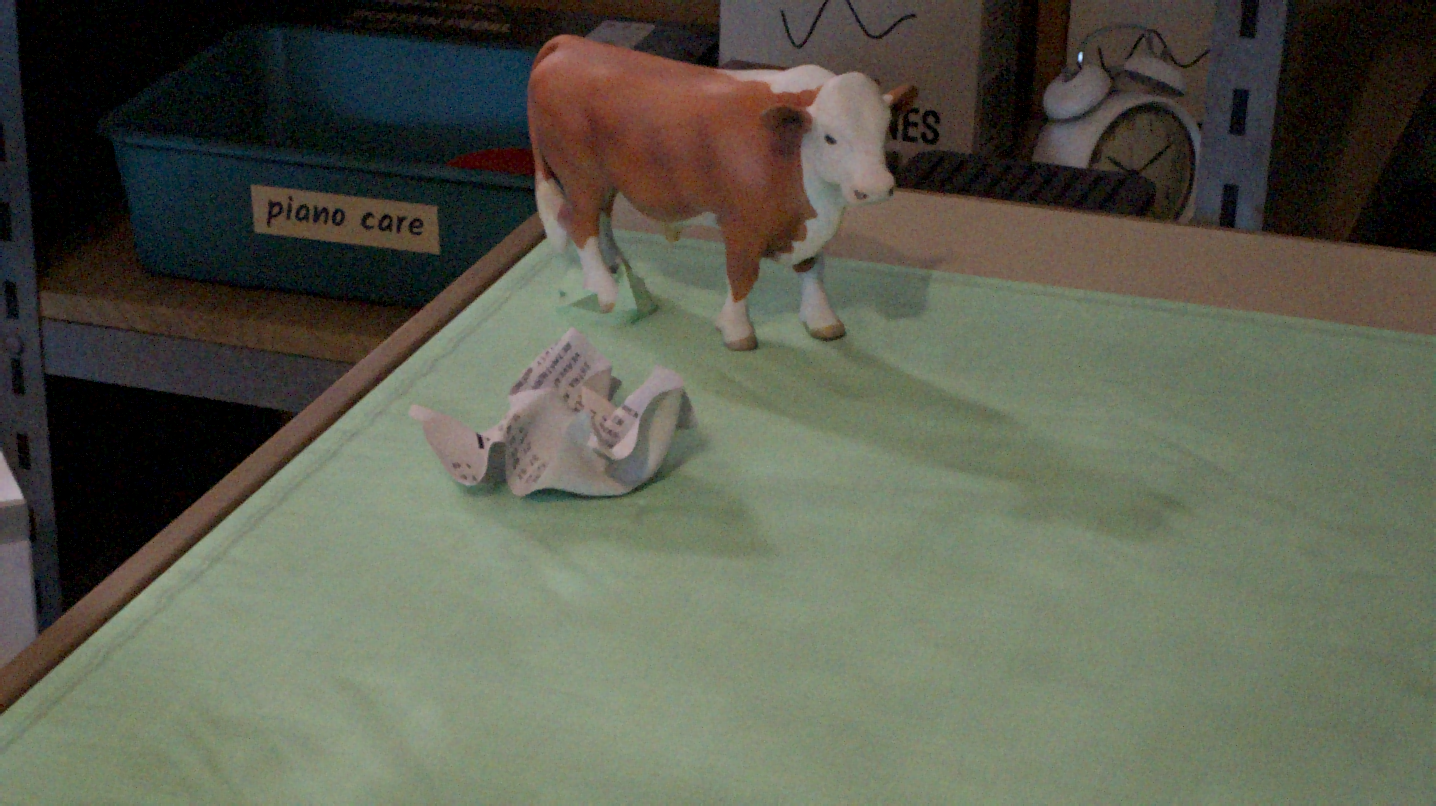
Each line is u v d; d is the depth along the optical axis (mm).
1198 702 720
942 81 2092
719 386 879
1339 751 700
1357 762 695
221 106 2128
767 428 855
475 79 2134
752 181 872
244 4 2706
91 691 727
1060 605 762
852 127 844
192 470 2585
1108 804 680
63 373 2031
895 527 801
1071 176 1943
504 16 2257
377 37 2147
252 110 2172
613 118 896
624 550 790
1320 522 802
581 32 2222
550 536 797
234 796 685
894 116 862
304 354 1958
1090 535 796
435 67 2141
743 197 875
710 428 855
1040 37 2267
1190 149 2029
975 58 2075
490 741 705
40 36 2402
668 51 2182
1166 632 750
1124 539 794
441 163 2163
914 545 791
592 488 811
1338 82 2364
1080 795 683
